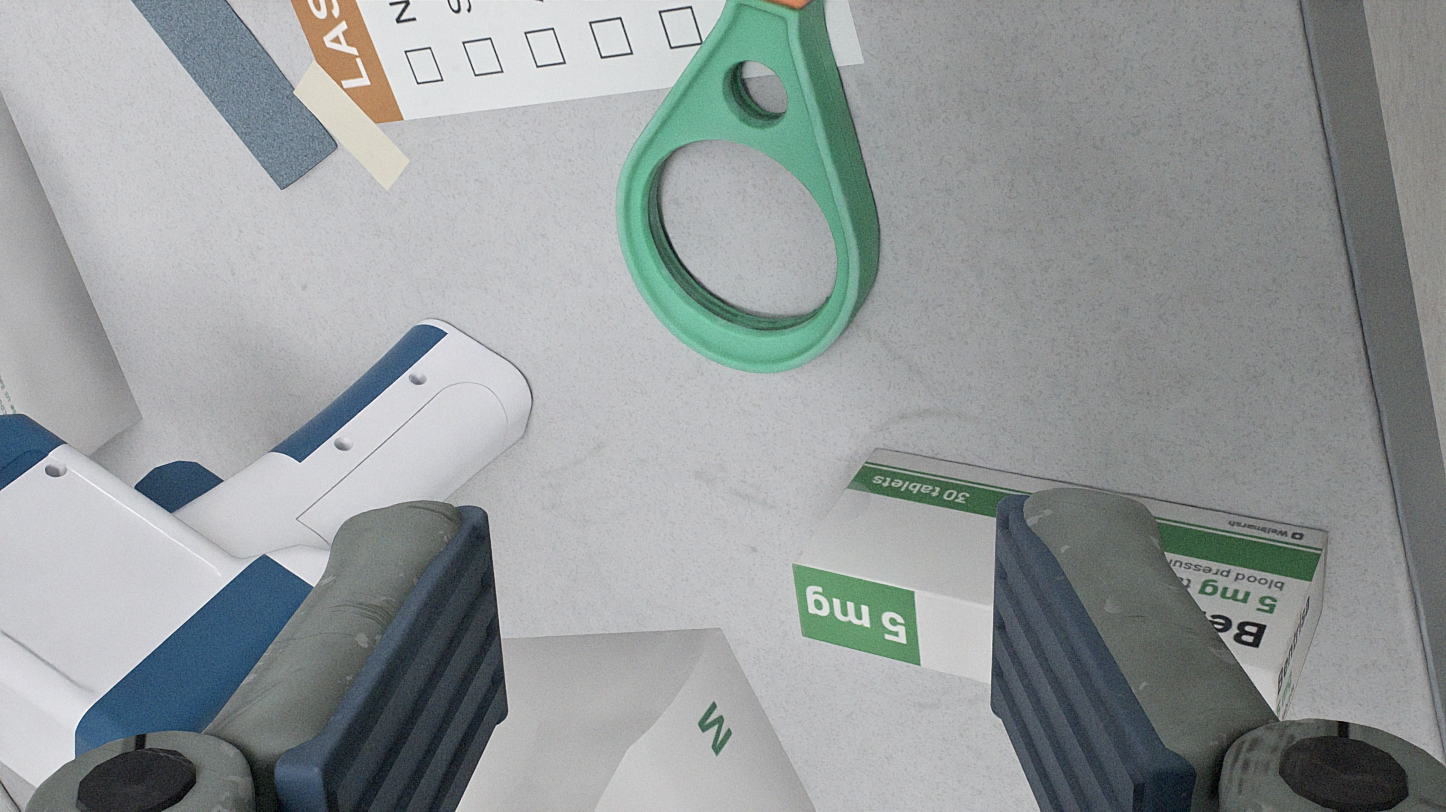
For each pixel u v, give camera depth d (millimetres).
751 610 436
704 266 378
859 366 371
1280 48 285
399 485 394
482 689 148
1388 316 319
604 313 402
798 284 367
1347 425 319
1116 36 299
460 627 143
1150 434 343
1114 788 117
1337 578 339
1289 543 332
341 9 389
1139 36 297
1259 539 334
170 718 326
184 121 441
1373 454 320
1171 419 338
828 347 357
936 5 313
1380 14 430
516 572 478
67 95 459
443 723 138
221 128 435
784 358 366
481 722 148
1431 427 346
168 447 534
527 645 489
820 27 323
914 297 353
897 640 347
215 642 341
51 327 490
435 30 378
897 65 324
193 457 530
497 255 410
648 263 371
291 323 466
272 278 459
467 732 146
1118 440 347
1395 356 322
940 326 354
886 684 425
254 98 417
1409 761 106
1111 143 311
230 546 362
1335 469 326
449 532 144
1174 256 317
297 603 353
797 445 394
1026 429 358
